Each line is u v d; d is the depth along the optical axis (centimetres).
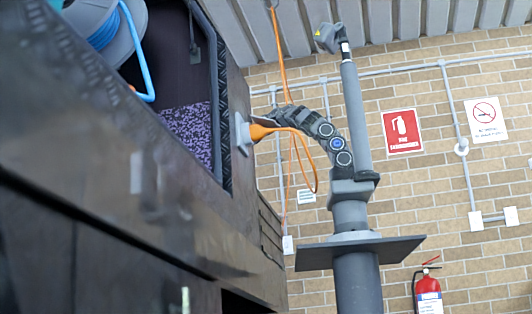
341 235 143.2
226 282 115.0
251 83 362.3
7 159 47.8
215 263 108.7
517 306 277.2
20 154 49.9
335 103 341.7
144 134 82.5
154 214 81.4
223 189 133.0
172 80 178.8
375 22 322.5
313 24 323.2
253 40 341.9
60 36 60.3
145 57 185.0
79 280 60.6
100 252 66.5
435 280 280.8
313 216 324.3
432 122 320.9
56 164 56.3
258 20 316.9
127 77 184.5
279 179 335.2
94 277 64.1
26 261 51.8
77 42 64.3
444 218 302.7
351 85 150.7
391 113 329.5
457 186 305.8
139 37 151.6
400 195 313.6
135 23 154.0
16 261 50.2
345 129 334.8
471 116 314.9
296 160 337.5
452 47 331.3
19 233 51.3
